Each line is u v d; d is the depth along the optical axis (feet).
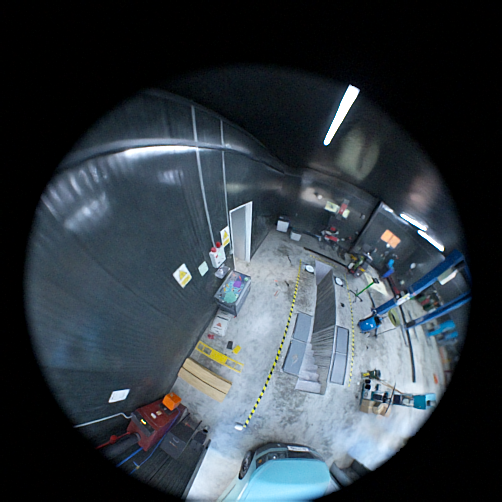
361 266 10.052
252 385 5.745
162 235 2.610
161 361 3.881
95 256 0.990
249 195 6.367
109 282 1.464
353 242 14.232
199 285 5.577
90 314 1.003
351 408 3.326
